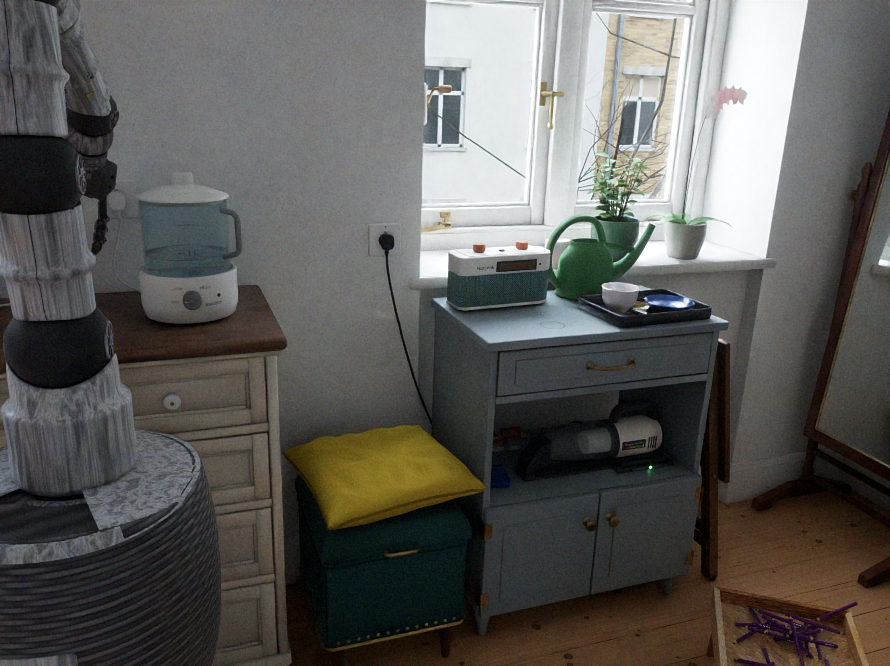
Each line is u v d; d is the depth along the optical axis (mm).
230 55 1630
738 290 2372
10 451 984
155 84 1598
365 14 1697
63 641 883
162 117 1621
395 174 1830
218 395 1419
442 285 1944
